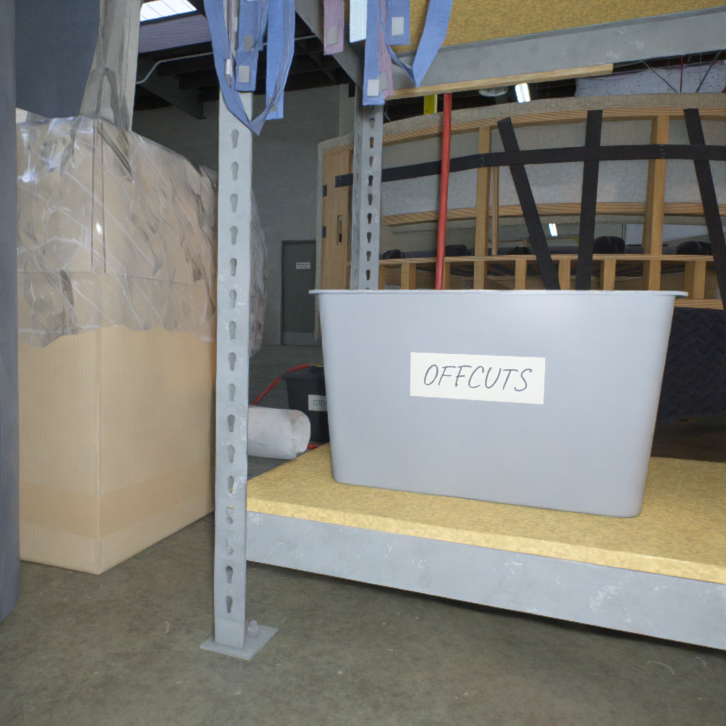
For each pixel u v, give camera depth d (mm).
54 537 912
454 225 2371
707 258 1949
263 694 615
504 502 683
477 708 601
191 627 746
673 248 2110
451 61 1061
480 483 688
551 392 648
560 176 2139
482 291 648
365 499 690
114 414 908
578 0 894
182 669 656
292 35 592
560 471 656
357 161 1110
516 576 579
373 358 713
